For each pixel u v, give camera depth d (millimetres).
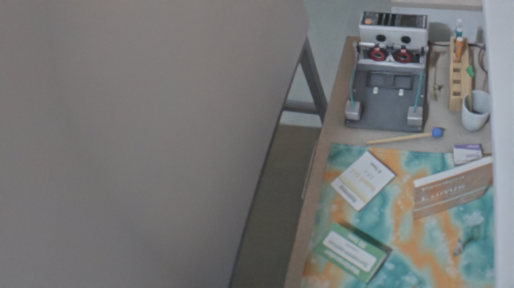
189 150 558
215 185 632
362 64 924
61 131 295
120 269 340
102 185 347
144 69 456
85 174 322
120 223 365
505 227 330
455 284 563
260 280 1148
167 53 511
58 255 247
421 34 925
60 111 298
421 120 804
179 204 509
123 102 407
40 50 276
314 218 667
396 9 1139
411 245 625
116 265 335
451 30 1175
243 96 773
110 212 351
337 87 922
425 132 823
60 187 278
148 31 466
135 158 419
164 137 492
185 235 510
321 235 638
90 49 352
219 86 671
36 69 269
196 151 579
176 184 509
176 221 492
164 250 446
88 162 330
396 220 666
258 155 840
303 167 1550
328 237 607
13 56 239
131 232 382
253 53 824
